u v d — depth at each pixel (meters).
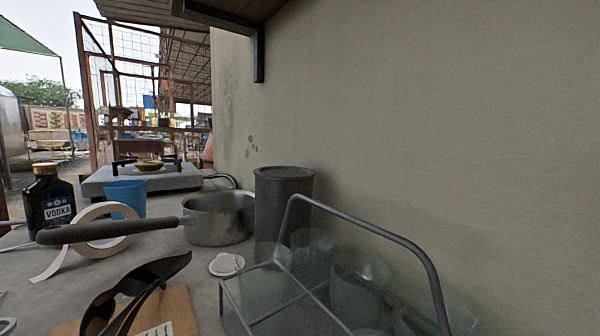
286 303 0.211
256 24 0.532
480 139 0.195
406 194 0.257
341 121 0.340
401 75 0.254
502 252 0.187
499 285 0.190
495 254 0.191
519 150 0.174
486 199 0.194
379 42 0.276
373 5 0.280
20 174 4.253
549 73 0.159
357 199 0.322
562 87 0.154
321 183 0.391
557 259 0.161
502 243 0.187
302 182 0.320
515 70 0.174
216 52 0.970
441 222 0.226
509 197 0.181
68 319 0.242
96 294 0.279
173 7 0.485
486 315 0.199
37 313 0.248
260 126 0.606
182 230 0.460
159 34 2.304
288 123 0.477
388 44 0.265
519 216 0.177
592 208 0.146
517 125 0.175
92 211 0.335
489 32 0.186
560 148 0.157
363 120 0.304
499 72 0.182
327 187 0.378
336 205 0.361
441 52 0.217
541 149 0.164
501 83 0.181
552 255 0.163
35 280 0.299
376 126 0.287
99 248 0.348
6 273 0.311
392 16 0.259
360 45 0.301
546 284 0.166
